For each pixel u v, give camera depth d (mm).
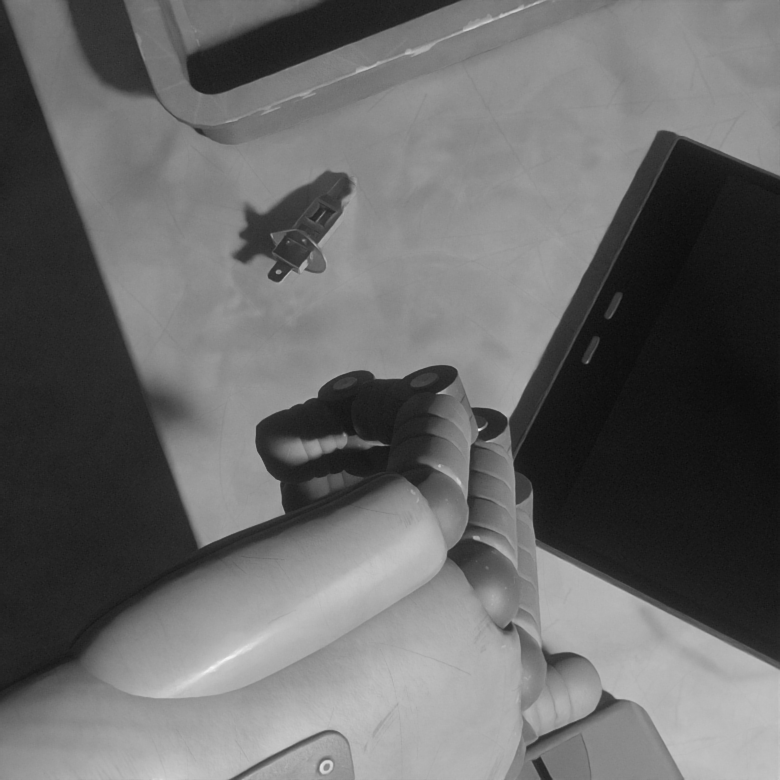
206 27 493
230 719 194
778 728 409
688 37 474
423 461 221
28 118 1524
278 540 203
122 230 481
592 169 465
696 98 467
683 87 469
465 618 215
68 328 1449
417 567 208
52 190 1496
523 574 254
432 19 443
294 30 488
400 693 207
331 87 445
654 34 476
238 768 193
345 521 206
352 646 205
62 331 1449
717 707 413
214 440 456
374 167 475
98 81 498
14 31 510
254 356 462
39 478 1407
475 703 218
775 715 410
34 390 1434
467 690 216
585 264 456
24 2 511
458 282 460
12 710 185
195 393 461
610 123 469
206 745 190
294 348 461
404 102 481
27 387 1436
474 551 226
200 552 204
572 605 426
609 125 469
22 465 1413
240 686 196
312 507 210
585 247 458
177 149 487
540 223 462
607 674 420
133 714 187
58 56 503
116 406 1418
